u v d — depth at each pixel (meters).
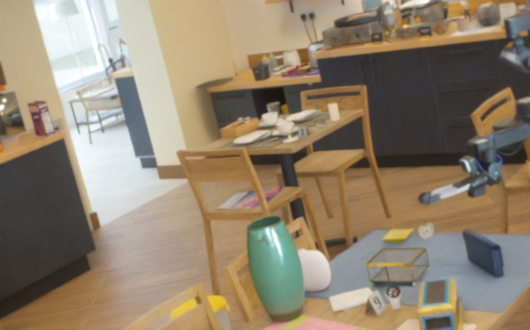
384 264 2.918
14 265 5.787
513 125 3.342
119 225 7.161
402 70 6.611
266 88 7.588
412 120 6.698
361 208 6.232
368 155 5.768
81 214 6.188
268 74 7.625
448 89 6.446
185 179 8.065
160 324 5.108
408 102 6.669
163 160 8.187
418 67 6.528
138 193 7.970
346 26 6.926
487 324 2.543
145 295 5.588
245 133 5.566
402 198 6.240
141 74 7.998
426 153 6.720
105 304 5.595
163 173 8.223
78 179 7.085
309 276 3.000
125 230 6.995
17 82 6.701
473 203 5.825
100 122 11.082
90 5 12.264
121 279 5.961
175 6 7.903
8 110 6.217
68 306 5.705
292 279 2.804
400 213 5.959
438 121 6.575
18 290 5.806
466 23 6.330
